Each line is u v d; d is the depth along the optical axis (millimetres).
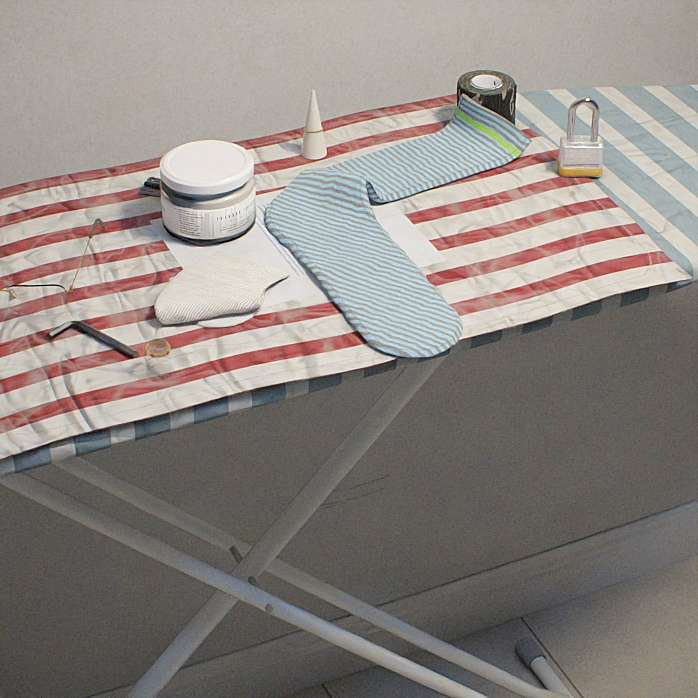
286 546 2180
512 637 2401
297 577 1882
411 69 1869
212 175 1549
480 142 1715
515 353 2167
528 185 1664
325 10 1782
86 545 2039
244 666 2251
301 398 2057
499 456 2256
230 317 1478
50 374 1417
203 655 2224
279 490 2123
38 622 2073
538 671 2320
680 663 2355
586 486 2363
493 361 2159
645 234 1591
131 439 1382
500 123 1707
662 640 2392
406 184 1651
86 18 1672
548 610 2444
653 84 2025
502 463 2266
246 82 1790
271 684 2289
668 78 2030
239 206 1562
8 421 1366
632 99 1814
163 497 2050
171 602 2149
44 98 1700
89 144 1750
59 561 2035
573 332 2191
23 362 1431
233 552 1808
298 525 1766
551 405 2246
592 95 1820
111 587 2092
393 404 1733
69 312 1491
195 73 1758
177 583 2135
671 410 2354
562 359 2209
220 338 1458
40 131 1718
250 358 1434
